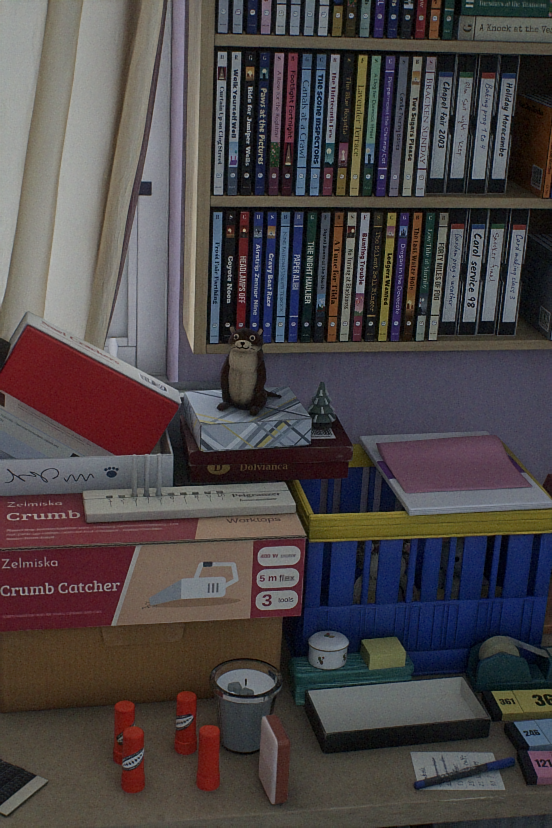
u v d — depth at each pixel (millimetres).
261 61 1692
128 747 1508
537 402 2105
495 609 1770
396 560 1715
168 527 1629
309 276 1808
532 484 1766
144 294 2100
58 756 1588
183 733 1592
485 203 1814
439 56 1753
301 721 1678
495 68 1769
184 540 1600
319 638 1706
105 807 1502
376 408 2060
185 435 1777
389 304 1846
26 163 1693
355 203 1782
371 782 1567
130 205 1746
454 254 1861
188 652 1684
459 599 1754
